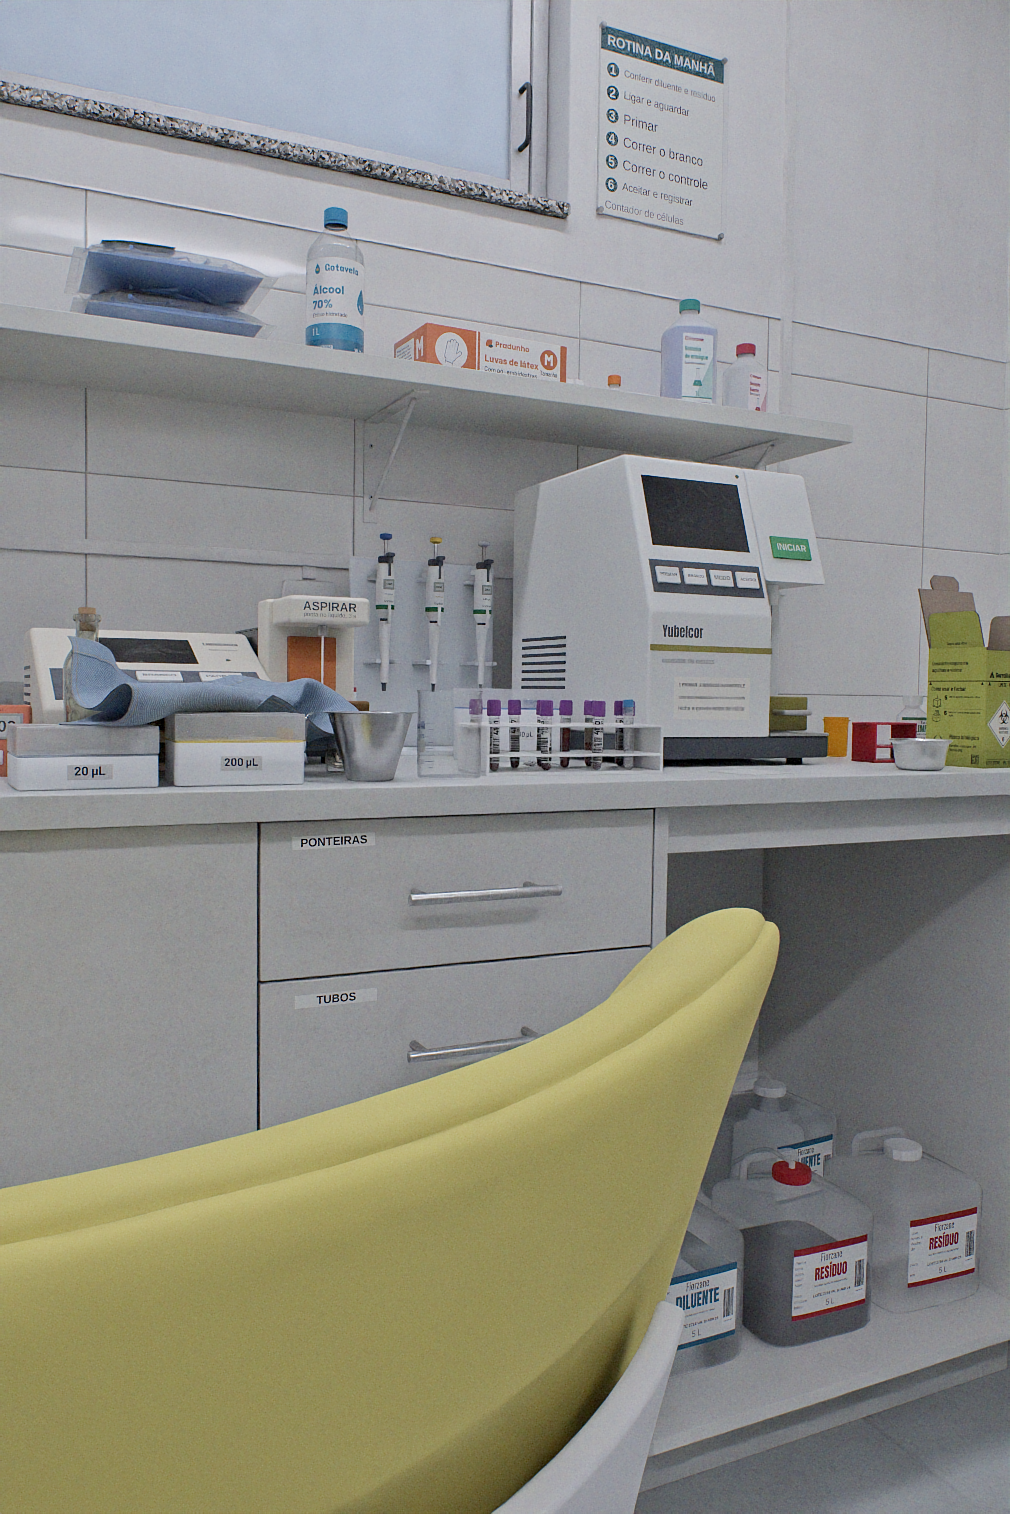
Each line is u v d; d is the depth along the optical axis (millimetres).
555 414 1774
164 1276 155
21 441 1618
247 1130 1126
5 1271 145
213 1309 161
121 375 1582
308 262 1689
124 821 1032
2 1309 143
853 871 1974
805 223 2182
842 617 2268
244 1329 166
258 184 1741
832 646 2261
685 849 1356
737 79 2099
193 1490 169
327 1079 1158
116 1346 153
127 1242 154
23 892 1027
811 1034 2074
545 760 1335
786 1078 2137
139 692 1060
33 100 1587
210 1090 1108
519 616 1802
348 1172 177
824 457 2228
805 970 2087
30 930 1031
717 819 1373
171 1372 160
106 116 1629
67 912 1044
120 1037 1070
